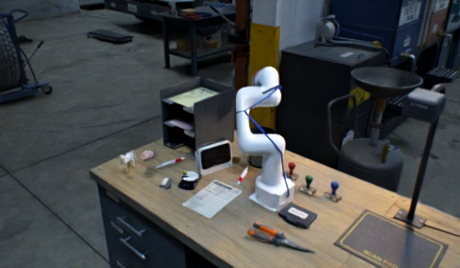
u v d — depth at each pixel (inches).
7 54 182.72
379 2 136.30
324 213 59.04
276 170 58.67
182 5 328.30
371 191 64.31
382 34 139.05
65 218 114.86
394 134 166.42
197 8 253.24
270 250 51.93
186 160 72.78
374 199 62.34
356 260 50.44
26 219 114.32
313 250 51.99
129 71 241.79
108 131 166.65
